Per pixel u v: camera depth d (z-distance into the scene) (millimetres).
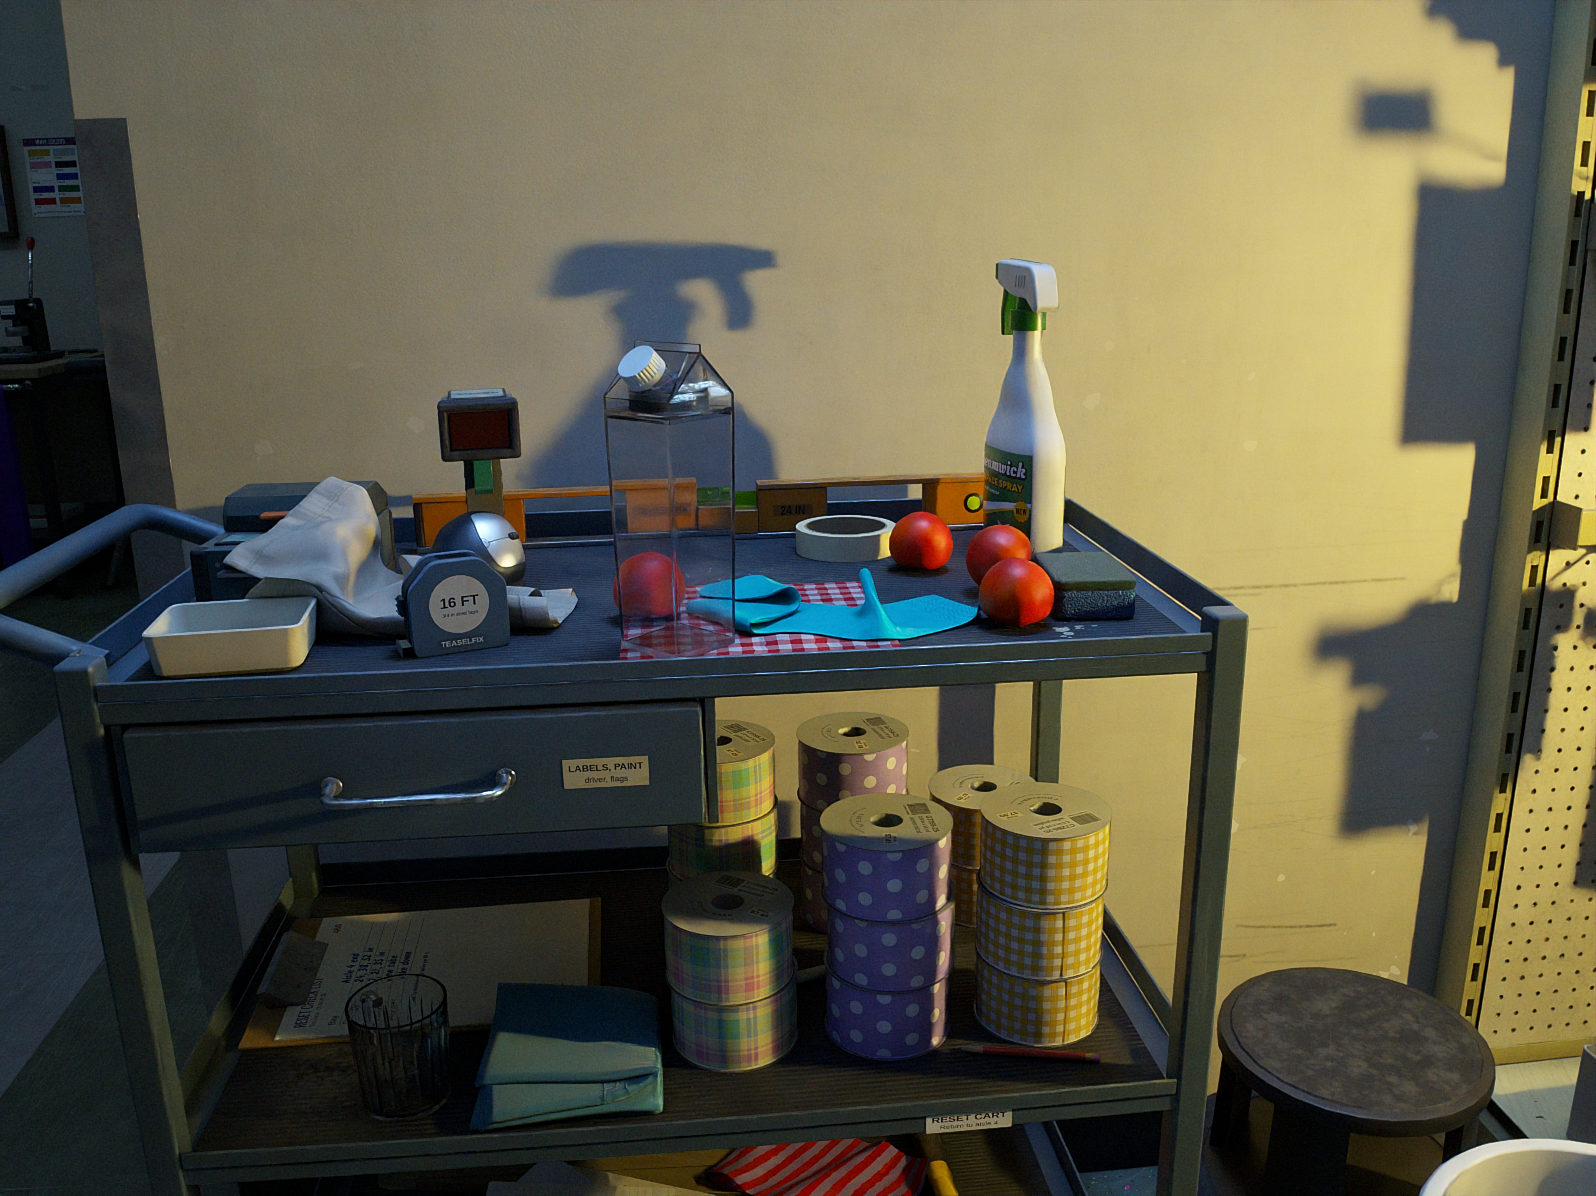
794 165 1307
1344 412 1437
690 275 1325
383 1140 1004
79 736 877
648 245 1313
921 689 1470
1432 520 1482
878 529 1272
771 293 1338
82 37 1206
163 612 953
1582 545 1440
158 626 933
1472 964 1578
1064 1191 1430
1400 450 1456
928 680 933
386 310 1302
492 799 880
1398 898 1612
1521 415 1437
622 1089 1036
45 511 4368
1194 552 1462
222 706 884
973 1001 1180
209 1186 1656
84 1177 1669
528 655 957
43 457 4318
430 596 946
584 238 1305
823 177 1313
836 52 1283
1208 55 1321
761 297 1338
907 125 1308
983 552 1072
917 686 935
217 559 1029
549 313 1320
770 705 1456
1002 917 1097
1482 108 1364
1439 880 1612
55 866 2525
